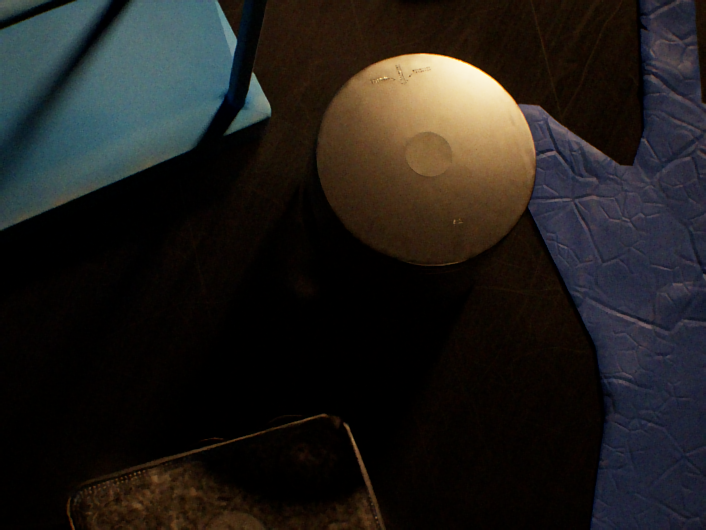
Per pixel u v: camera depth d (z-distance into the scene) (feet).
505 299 1.928
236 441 1.803
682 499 1.890
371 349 1.894
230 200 1.916
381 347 1.896
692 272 1.958
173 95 1.877
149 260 1.888
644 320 1.935
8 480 1.809
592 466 1.892
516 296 1.930
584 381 1.915
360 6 1.995
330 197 1.707
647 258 1.953
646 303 1.941
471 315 1.918
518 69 2.000
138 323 1.869
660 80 2.008
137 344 1.863
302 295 1.899
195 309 1.880
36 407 1.832
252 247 1.906
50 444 1.824
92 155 1.848
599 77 2.010
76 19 1.884
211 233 1.904
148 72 1.880
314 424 1.818
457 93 1.746
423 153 1.721
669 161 1.988
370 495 1.803
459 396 1.893
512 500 1.871
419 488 1.862
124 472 1.785
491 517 1.863
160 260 1.889
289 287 1.900
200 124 1.873
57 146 1.846
